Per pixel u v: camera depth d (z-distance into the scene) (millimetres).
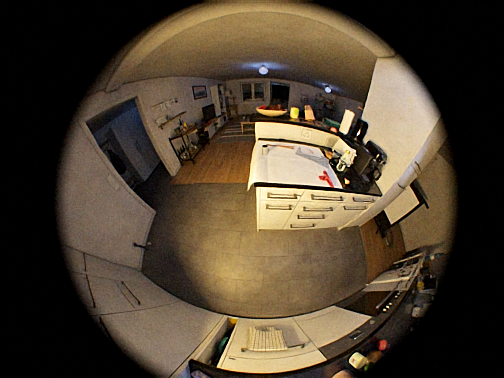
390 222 824
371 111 365
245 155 2243
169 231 1255
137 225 943
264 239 1250
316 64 641
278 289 899
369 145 485
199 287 869
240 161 2116
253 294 873
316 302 731
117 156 847
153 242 1110
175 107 1312
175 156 1881
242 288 913
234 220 1395
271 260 1103
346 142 623
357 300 418
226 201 1565
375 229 1145
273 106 639
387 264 654
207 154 2361
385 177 459
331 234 1231
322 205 734
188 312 463
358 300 406
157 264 924
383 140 376
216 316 563
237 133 3044
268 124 756
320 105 3824
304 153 727
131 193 835
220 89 2755
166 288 747
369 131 524
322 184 550
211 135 2785
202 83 1733
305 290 856
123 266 416
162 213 1426
